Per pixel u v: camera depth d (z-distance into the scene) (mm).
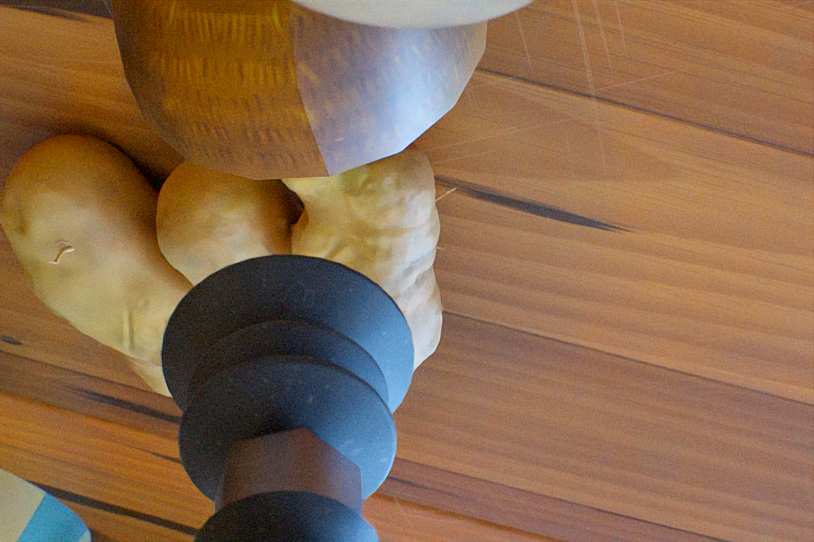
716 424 380
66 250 320
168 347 152
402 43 212
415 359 319
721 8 251
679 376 363
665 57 266
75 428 491
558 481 433
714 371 357
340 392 139
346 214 291
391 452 144
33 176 320
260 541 122
